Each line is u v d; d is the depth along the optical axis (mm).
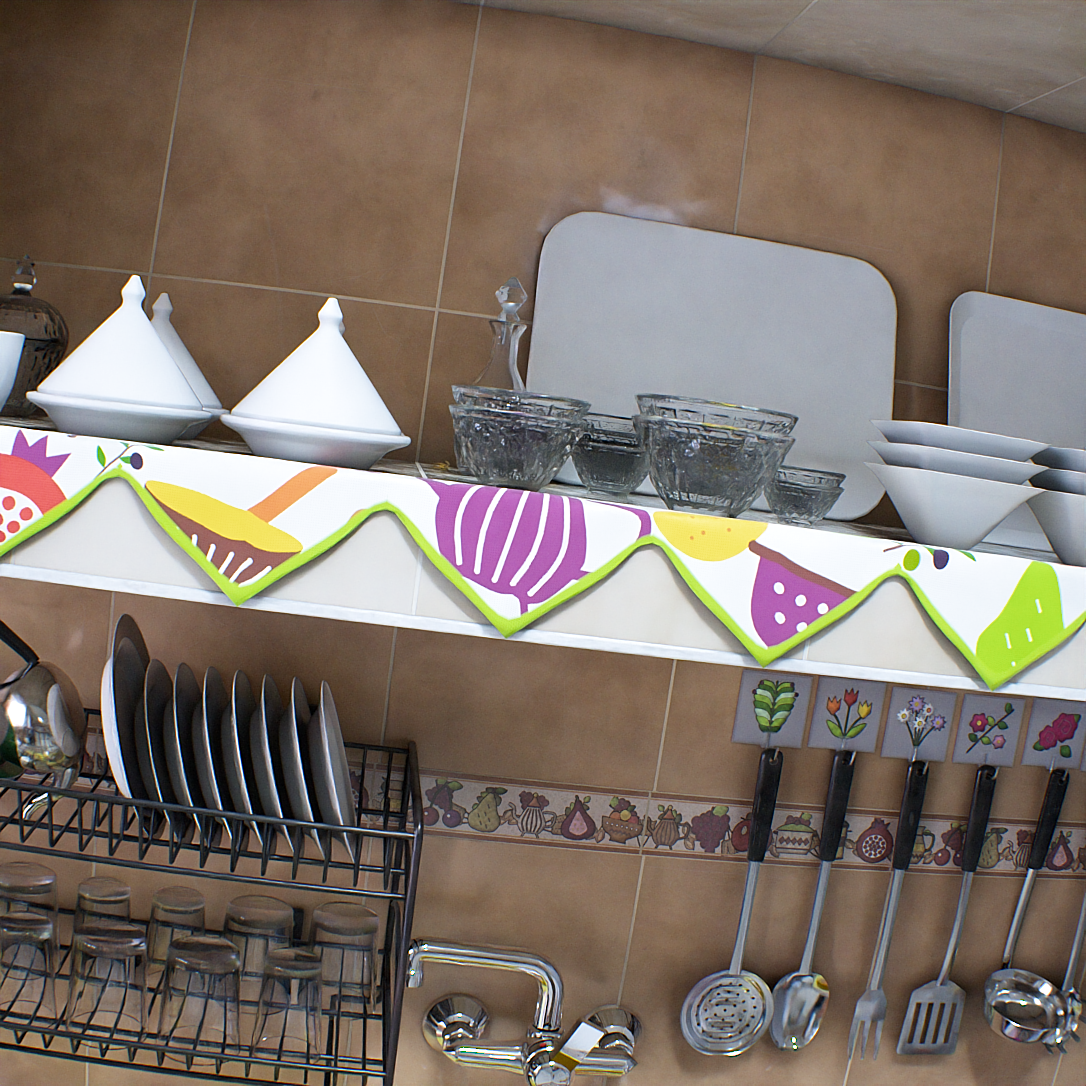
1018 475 875
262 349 1099
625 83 1106
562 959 1186
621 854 1181
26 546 765
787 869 1200
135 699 1043
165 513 766
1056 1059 1261
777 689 1178
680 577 810
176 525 767
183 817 953
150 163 1071
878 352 1128
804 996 1205
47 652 1106
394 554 789
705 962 1202
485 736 1156
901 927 1221
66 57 1052
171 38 1060
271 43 1071
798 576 812
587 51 1100
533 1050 1090
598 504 799
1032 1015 1212
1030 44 944
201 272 1086
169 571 776
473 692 1150
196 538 769
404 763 1150
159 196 1075
